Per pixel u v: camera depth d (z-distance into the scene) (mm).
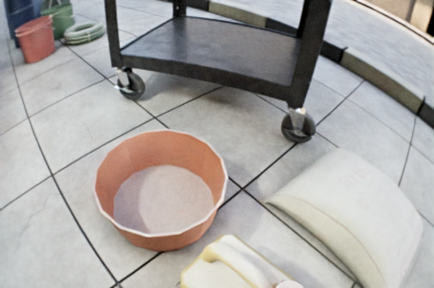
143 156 676
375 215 480
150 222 594
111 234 565
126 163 649
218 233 590
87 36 1341
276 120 895
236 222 612
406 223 479
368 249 458
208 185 675
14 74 1133
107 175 588
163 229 584
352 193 521
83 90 977
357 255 479
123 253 536
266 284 276
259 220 619
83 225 572
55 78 1060
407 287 469
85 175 677
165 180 682
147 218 600
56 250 515
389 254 434
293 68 784
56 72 1105
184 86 1010
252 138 820
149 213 610
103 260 519
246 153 772
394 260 428
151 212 613
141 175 688
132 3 2176
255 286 277
